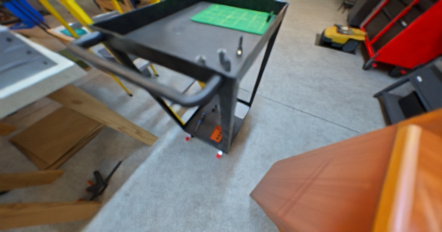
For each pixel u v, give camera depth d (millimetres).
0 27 250
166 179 826
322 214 238
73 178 817
